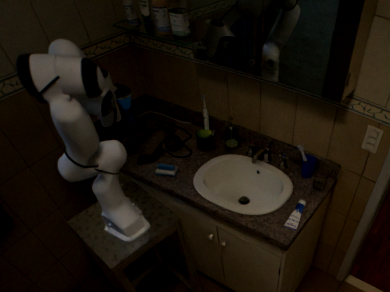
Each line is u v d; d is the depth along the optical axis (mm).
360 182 1508
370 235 2497
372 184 1481
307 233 1599
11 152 1237
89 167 980
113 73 1479
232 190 1620
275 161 1580
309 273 2247
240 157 1557
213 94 1503
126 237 1259
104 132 1604
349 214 1714
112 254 1219
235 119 1571
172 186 1422
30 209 1446
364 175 1464
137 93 1680
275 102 1378
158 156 1534
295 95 1302
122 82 1554
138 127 1665
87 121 814
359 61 1029
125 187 1426
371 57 1027
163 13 1171
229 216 1351
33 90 711
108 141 1015
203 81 1464
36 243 1568
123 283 1297
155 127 1674
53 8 1105
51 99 739
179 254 2008
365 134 1284
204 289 2102
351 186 1557
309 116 1355
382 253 2411
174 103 1676
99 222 1301
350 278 2255
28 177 1360
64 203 1618
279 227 1342
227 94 1464
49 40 1151
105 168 1034
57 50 735
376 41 977
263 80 1311
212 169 1524
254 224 1339
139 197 1397
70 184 1594
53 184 1499
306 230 1542
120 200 1190
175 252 2015
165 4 1153
